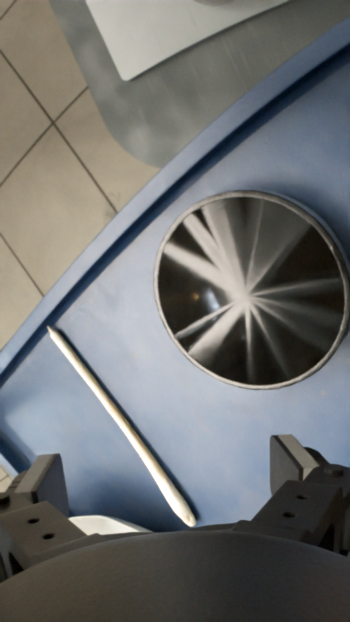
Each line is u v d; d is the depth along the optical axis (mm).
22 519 98
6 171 931
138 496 447
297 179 245
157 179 254
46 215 981
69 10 450
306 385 326
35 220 996
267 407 347
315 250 247
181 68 484
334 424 337
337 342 276
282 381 304
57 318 356
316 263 252
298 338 283
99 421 408
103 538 84
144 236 295
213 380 348
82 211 953
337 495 108
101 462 437
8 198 975
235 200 243
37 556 79
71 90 776
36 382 405
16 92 797
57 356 380
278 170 244
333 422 336
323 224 244
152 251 300
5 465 465
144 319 335
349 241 258
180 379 356
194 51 465
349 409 326
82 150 860
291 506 100
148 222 287
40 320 345
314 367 291
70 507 493
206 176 259
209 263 271
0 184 958
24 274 1099
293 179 245
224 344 302
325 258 248
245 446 374
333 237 246
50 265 1063
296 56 189
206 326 298
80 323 353
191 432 383
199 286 283
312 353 286
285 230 245
